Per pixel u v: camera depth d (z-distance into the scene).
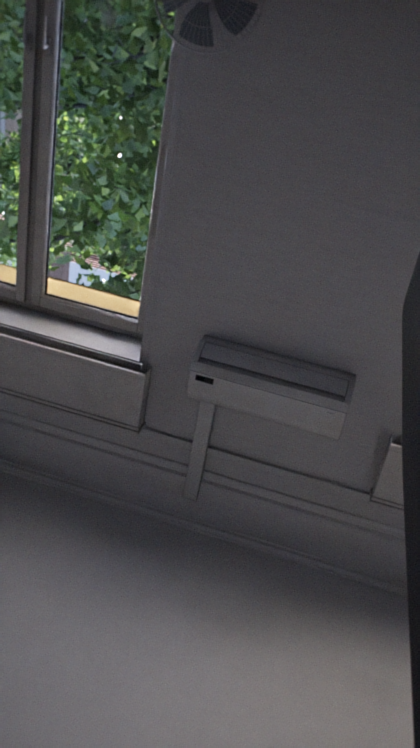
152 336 3.573
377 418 3.453
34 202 3.687
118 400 3.662
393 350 3.285
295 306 3.314
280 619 3.344
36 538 3.537
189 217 3.259
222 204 3.194
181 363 3.598
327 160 2.999
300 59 2.859
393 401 3.394
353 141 2.941
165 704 2.850
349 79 2.845
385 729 2.920
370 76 2.821
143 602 3.293
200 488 3.871
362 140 2.931
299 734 2.834
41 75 3.394
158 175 3.437
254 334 3.427
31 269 3.861
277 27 2.830
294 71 2.884
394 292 3.168
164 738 2.721
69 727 2.695
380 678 3.143
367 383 3.388
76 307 3.869
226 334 3.465
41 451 4.008
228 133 3.054
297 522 3.794
